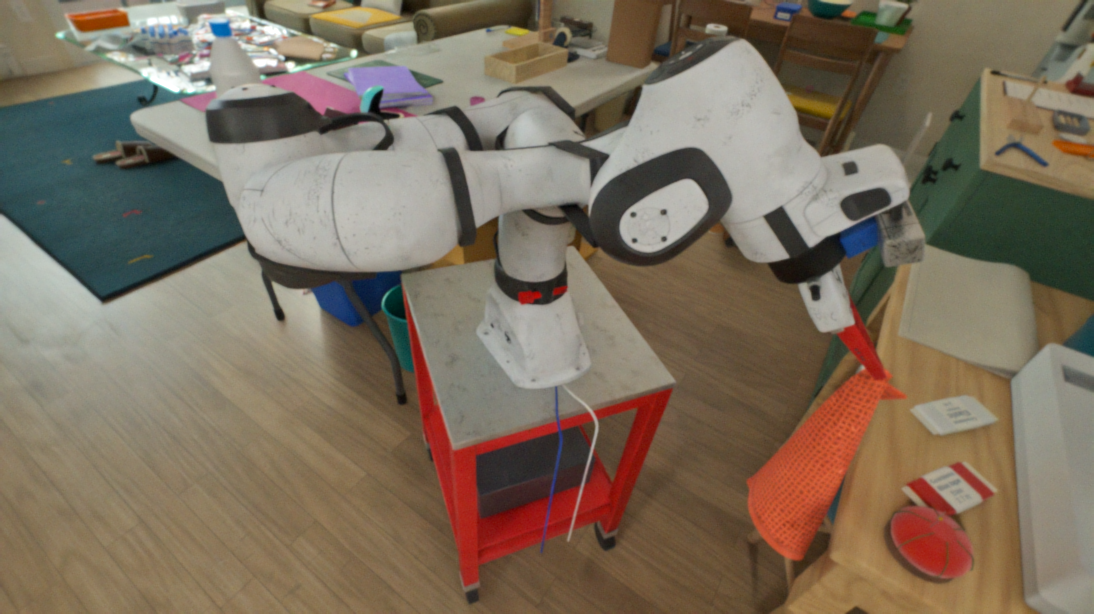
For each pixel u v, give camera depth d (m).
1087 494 0.510
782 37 2.636
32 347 1.593
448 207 0.444
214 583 1.130
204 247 2.025
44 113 2.840
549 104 0.660
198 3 3.062
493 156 0.489
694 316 1.952
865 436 0.650
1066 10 2.499
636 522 1.311
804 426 0.600
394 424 1.480
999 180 0.985
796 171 0.375
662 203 0.379
